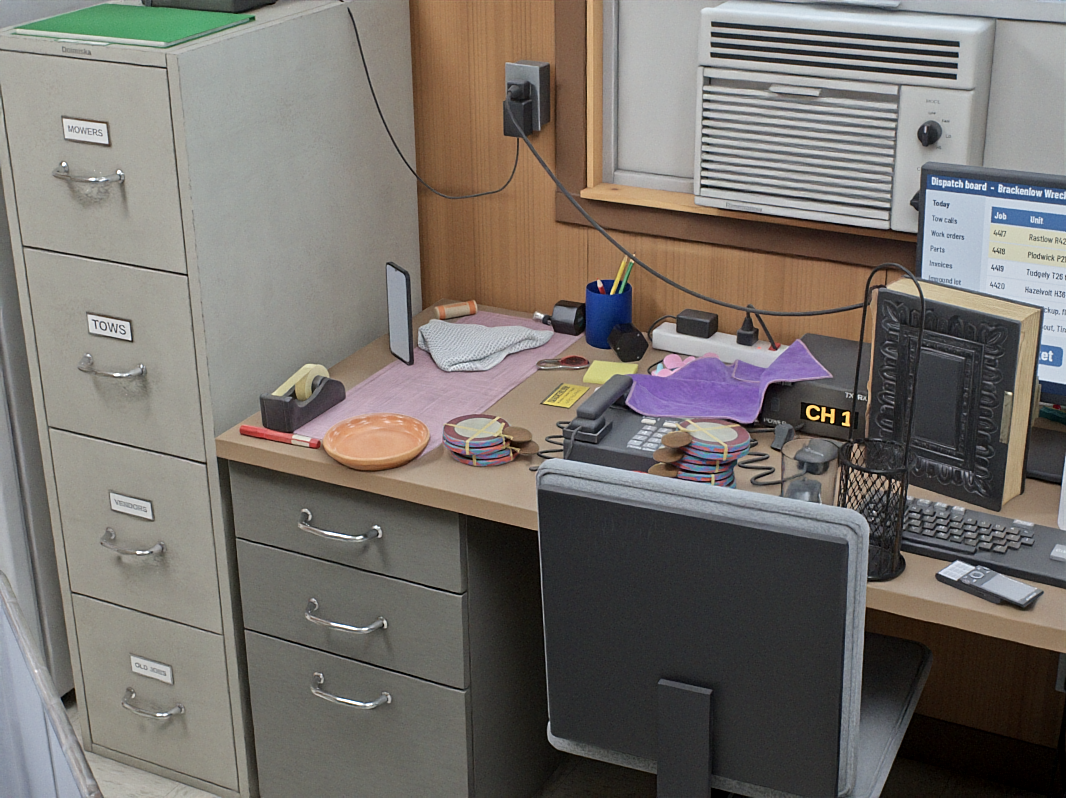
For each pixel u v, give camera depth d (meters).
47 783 2.225
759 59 2.630
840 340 2.701
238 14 2.672
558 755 2.965
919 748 3.041
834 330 2.827
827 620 2.043
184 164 2.508
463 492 2.426
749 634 2.101
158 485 2.781
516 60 2.926
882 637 2.580
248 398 2.745
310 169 2.788
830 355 2.643
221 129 2.561
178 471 2.748
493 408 2.699
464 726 2.618
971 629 2.115
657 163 2.925
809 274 2.812
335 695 2.672
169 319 2.636
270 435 2.593
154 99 2.491
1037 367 2.311
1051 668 2.864
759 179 2.704
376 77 2.917
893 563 2.172
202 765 2.985
